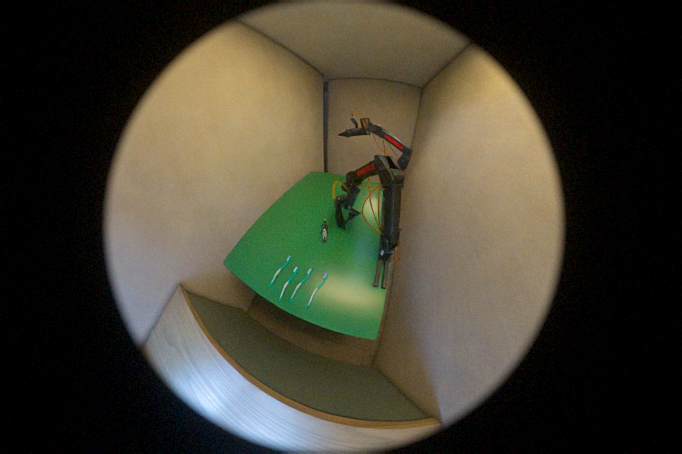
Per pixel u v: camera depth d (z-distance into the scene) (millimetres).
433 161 771
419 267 782
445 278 437
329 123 1587
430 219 792
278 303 398
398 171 345
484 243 234
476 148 249
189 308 214
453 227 481
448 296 356
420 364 237
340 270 525
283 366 306
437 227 667
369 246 617
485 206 245
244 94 332
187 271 340
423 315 472
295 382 212
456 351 137
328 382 271
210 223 512
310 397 143
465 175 376
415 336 421
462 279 310
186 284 318
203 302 379
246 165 678
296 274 502
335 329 341
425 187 950
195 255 408
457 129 356
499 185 160
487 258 203
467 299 233
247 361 212
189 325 160
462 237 388
